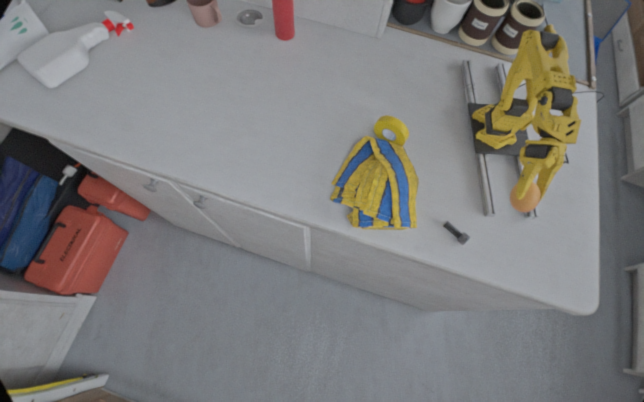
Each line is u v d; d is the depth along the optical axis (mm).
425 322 1433
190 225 1229
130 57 761
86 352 1313
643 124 1688
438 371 1361
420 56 810
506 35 786
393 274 916
